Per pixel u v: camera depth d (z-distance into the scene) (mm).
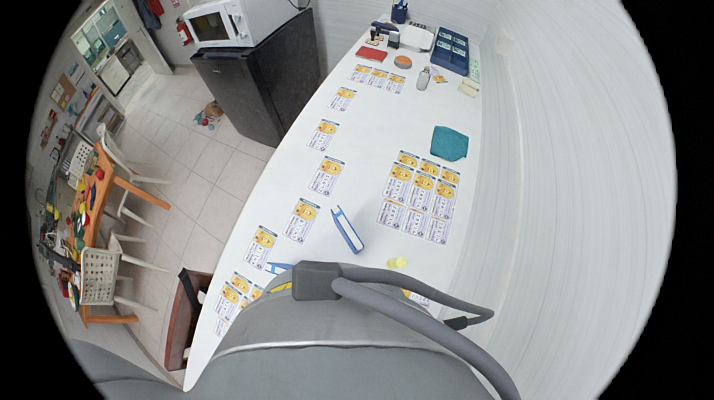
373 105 646
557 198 204
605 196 105
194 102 1754
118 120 1783
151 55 1655
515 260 261
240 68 765
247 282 454
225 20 590
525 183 306
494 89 569
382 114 633
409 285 56
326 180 553
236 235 497
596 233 108
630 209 59
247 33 651
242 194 1389
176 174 1445
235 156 1499
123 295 964
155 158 1512
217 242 1259
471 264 406
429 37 789
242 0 501
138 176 1024
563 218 179
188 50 1697
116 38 1441
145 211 1310
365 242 498
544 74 267
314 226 511
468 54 741
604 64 83
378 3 874
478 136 615
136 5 802
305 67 1189
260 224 509
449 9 738
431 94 674
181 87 1885
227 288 443
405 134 608
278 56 899
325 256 485
